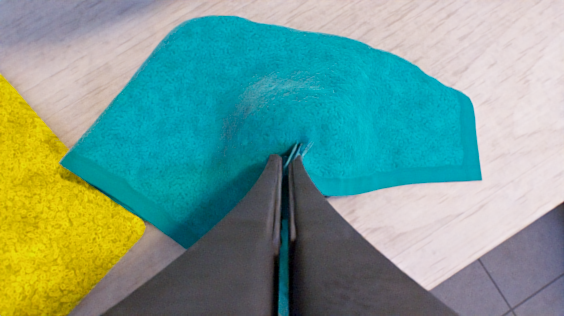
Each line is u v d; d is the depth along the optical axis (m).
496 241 0.169
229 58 0.173
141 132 0.167
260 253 0.072
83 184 0.171
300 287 0.064
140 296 0.058
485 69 0.182
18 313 0.157
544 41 0.184
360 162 0.160
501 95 0.180
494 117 0.179
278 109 0.147
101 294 0.168
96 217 0.169
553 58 0.183
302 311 0.058
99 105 0.182
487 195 0.173
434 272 0.168
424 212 0.172
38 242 0.167
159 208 0.169
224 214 0.165
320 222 0.084
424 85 0.171
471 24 0.186
